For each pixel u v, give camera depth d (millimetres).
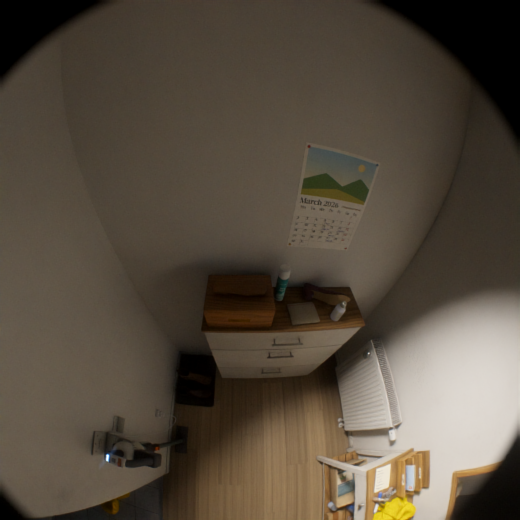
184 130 414
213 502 803
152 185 546
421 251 683
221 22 133
